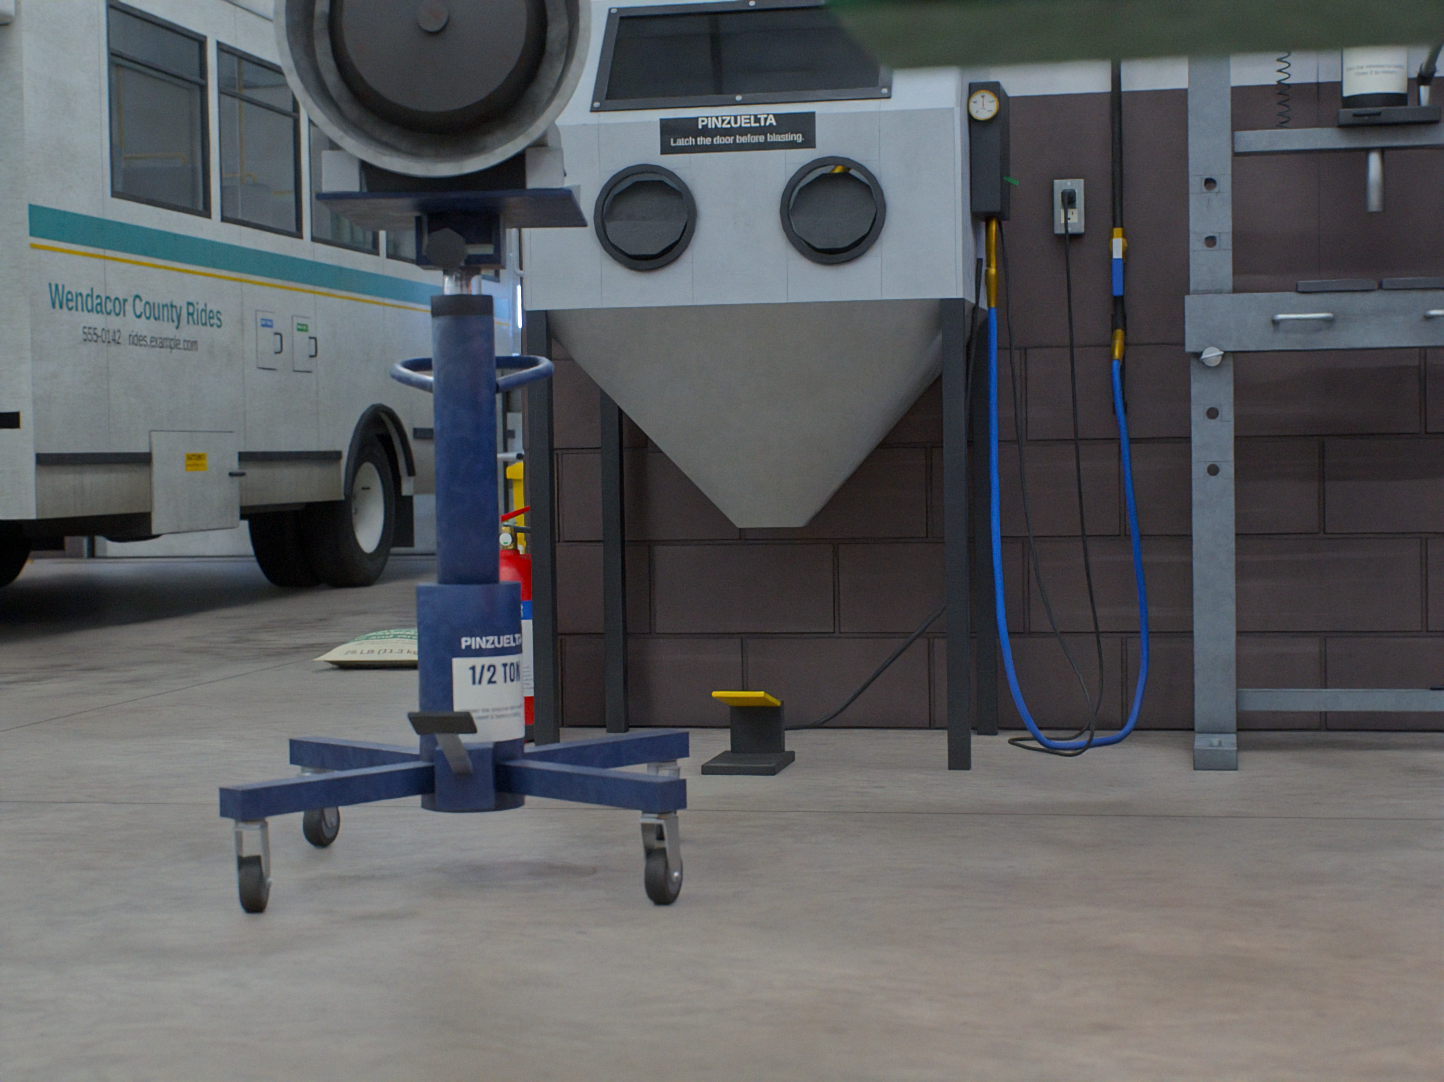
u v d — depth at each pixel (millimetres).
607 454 5262
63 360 8396
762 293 4613
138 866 3647
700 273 4636
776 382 4703
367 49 3177
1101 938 2990
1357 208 5026
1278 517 5078
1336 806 4040
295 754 3778
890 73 978
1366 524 5044
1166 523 5125
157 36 11606
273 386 10250
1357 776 4398
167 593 11233
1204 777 4420
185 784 4566
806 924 3111
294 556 11309
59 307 8368
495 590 3449
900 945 2969
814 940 3008
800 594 5286
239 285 9906
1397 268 5014
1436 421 5008
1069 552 5167
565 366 5370
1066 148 5138
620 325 4691
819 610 5279
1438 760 4599
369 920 3189
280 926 3158
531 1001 2699
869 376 4663
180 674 6934
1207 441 4732
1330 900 3212
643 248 4631
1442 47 937
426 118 3199
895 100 4564
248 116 13900
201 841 3877
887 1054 2435
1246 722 5108
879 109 4558
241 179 12283
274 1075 2393
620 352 4724
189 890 3435
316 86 3214
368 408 11345
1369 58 4636
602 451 5264
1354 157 5023
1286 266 5058
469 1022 2604
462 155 3258
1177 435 5113
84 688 6553
